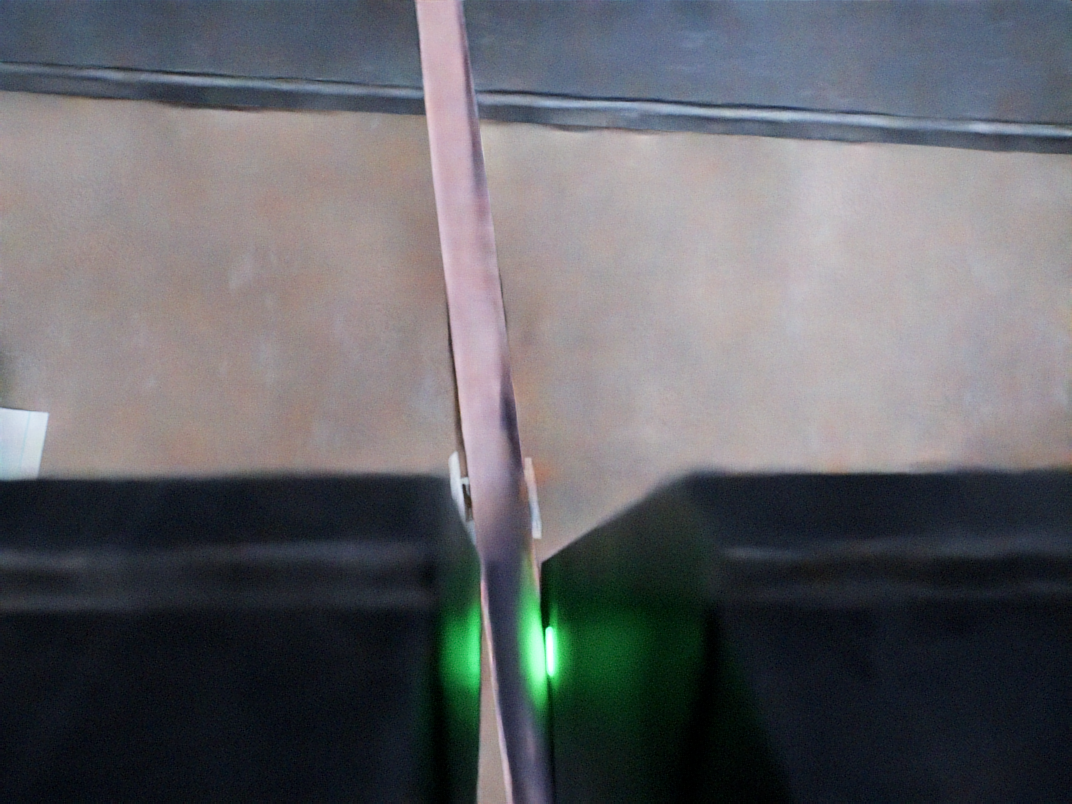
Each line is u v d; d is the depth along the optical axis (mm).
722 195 193
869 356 188
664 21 147
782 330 188
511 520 95
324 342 184
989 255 193
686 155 194
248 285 185
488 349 98
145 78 176
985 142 185
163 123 191
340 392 182
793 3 141
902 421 186
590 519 180
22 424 179
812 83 165
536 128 194
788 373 187
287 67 168
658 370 186
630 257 190
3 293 183
